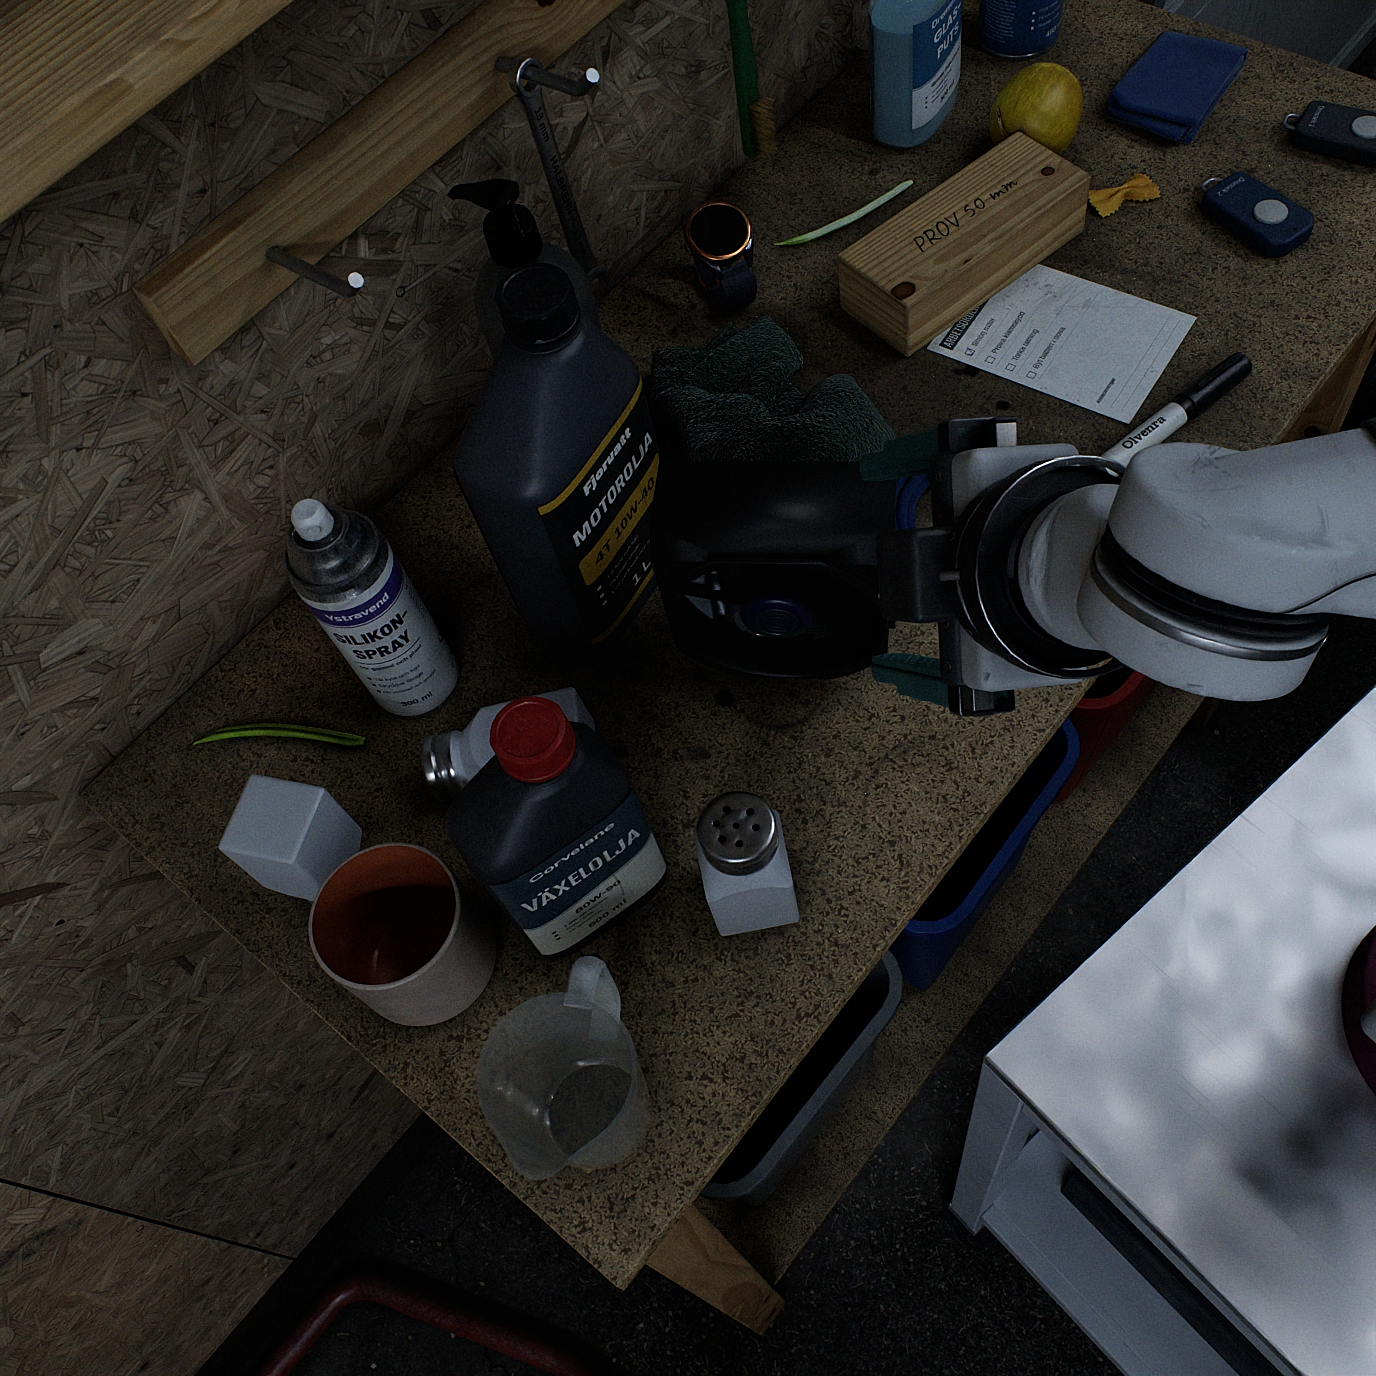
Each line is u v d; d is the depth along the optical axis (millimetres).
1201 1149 788
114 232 657
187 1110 1129
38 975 897
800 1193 1379
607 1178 679
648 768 789
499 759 591
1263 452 328
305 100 702
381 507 918
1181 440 854
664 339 953
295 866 686
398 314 835
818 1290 1466
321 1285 1534
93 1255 1134
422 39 740
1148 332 899
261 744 832
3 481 682
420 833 787
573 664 831
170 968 1007
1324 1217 762
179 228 684
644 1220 667
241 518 823
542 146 795
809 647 782
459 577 874
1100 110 1010
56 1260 1094
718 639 776
